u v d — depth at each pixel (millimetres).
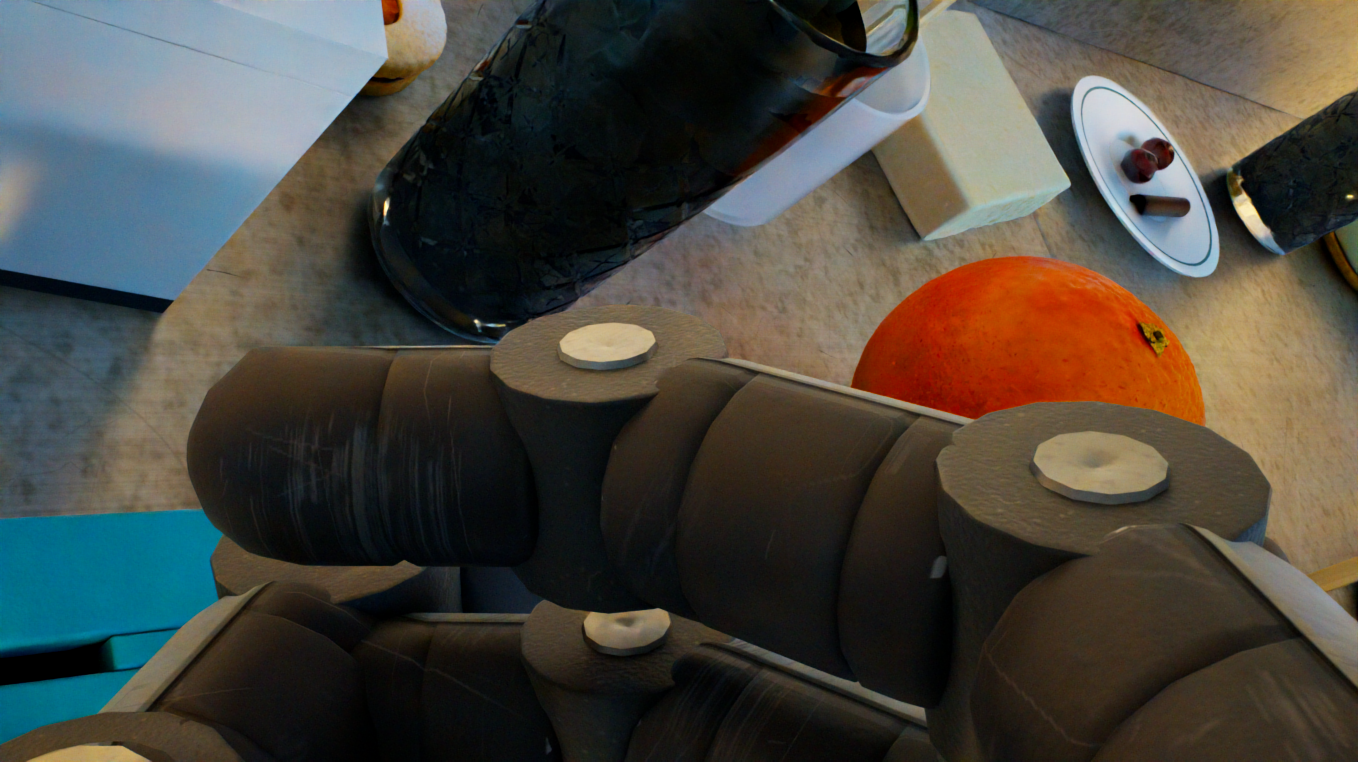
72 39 238
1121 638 64
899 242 550
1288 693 57
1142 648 63
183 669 99
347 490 92
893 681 80
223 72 253
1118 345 401
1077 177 684
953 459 78
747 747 94
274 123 269
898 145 559
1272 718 57
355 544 94
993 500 74
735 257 476
